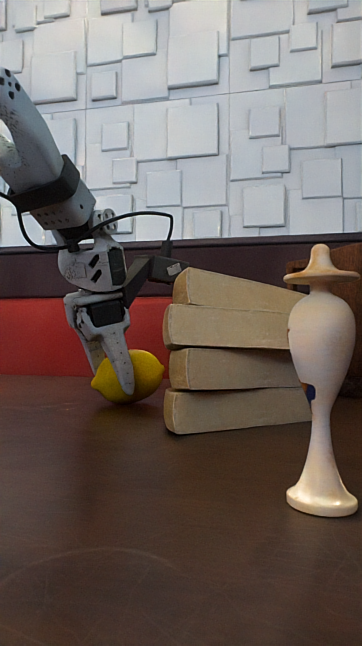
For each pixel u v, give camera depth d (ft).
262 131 4.483
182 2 4.768
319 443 0.578
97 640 0.322
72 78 4.938
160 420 1.159
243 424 1.066
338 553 0.453
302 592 0.384
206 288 1.059
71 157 4.910
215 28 4.651
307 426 1.093
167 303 3.733
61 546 0.464
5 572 0.413
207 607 0.361
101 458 0.797
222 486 0.653
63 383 2.032
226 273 3.726
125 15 4.867
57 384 1.989
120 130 4.808
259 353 1.100
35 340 3.944
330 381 0.565
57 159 1.127
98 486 0.649
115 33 4.885
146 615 0.351
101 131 4.919
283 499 0.602
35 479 0.679
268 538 0.486
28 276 4.115
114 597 0.374
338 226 4.324
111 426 1.078
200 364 0.984
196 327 0.997
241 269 3.700
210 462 0.776
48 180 1.144
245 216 4.486
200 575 0.410
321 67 4.417
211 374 0.999
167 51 4.729
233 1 4.620
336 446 0.895
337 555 0.449
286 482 0.672
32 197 1.183
